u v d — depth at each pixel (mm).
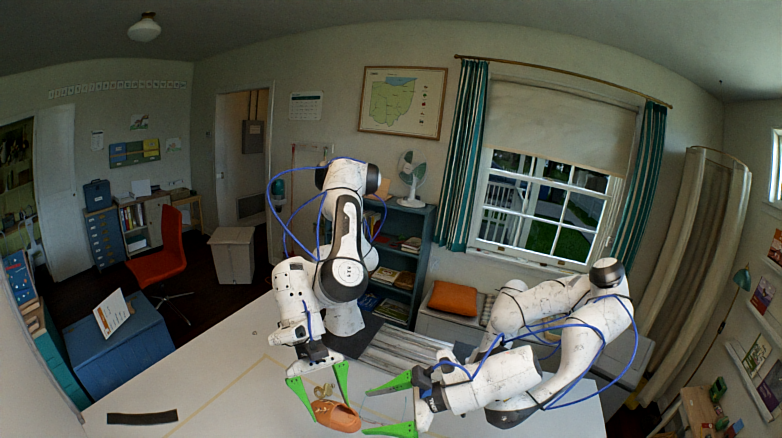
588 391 823
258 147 3739
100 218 1893
